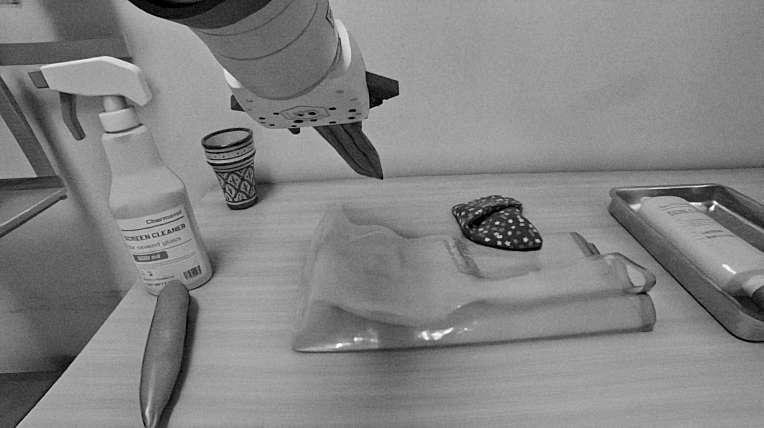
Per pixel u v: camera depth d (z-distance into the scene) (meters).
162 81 0.599
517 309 0.402
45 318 0.884
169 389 0.310
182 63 0.586
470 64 0.599
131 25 0.552
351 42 0.257
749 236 0.486
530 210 0.576
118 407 0.312
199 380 0.337
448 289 0.435
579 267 0.455
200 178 0.694
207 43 0.179
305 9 0.177
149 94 0.354
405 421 0.300
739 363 0.323
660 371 0.322
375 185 0.667
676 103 0.629
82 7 0.537
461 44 0.582
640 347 0.347
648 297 0.403
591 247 0.489
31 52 0.528
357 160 0.372
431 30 0.571
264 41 0.175
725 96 0.622
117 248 0.774
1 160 0.664
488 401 0.311
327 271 0.471
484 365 0.343
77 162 0.669
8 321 0.888
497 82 0.614
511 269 0.459
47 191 0.619
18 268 0.800
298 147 0.668
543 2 0.548
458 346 0.364
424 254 0.493
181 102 0.619
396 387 0.328
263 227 0.564
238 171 0.573
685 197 0.562
